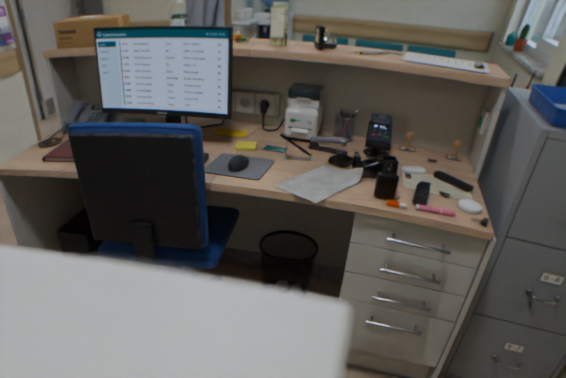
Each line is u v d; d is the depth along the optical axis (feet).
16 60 8.791
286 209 6.794
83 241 6.384
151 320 1.205
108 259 1.510
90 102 6.407
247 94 5.583
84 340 1.159
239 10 10.569
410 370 5.797
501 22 10.375
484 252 4.133
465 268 4.321
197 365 1.090
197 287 1.300
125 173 4.336
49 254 1.455
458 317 4.747
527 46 9.085
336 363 1.094
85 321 1.210
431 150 5.377
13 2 11.785
